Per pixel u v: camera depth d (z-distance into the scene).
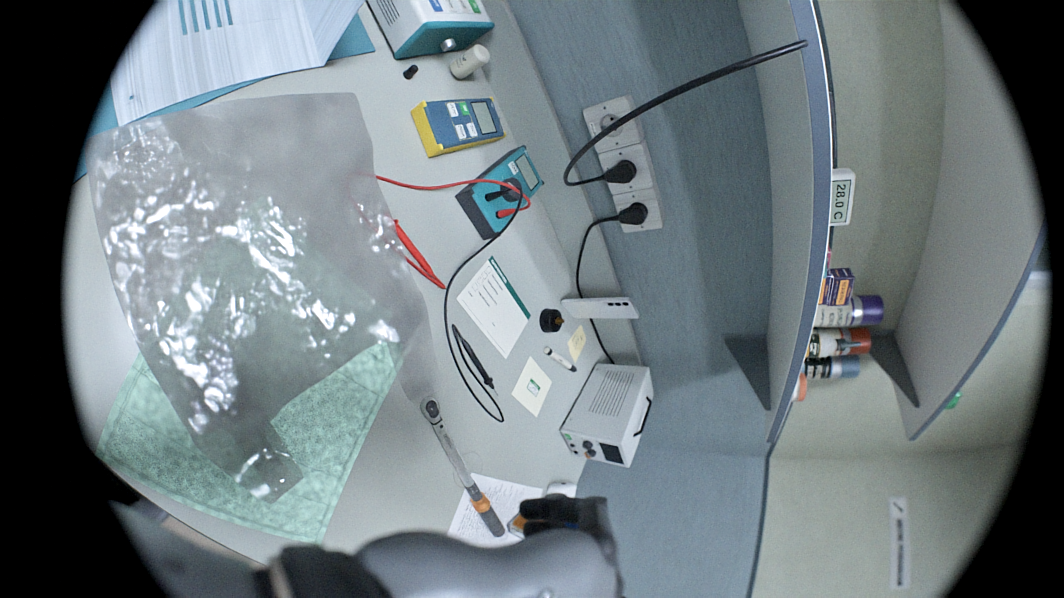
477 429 0.433
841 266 0.427
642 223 0.536
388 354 0.318
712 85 0.359
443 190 0.400
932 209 0.264
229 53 0.133
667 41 0.342
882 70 0.206
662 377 0.876
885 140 0.264
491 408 0.463
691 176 0.473
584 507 0.138
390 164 0.326
